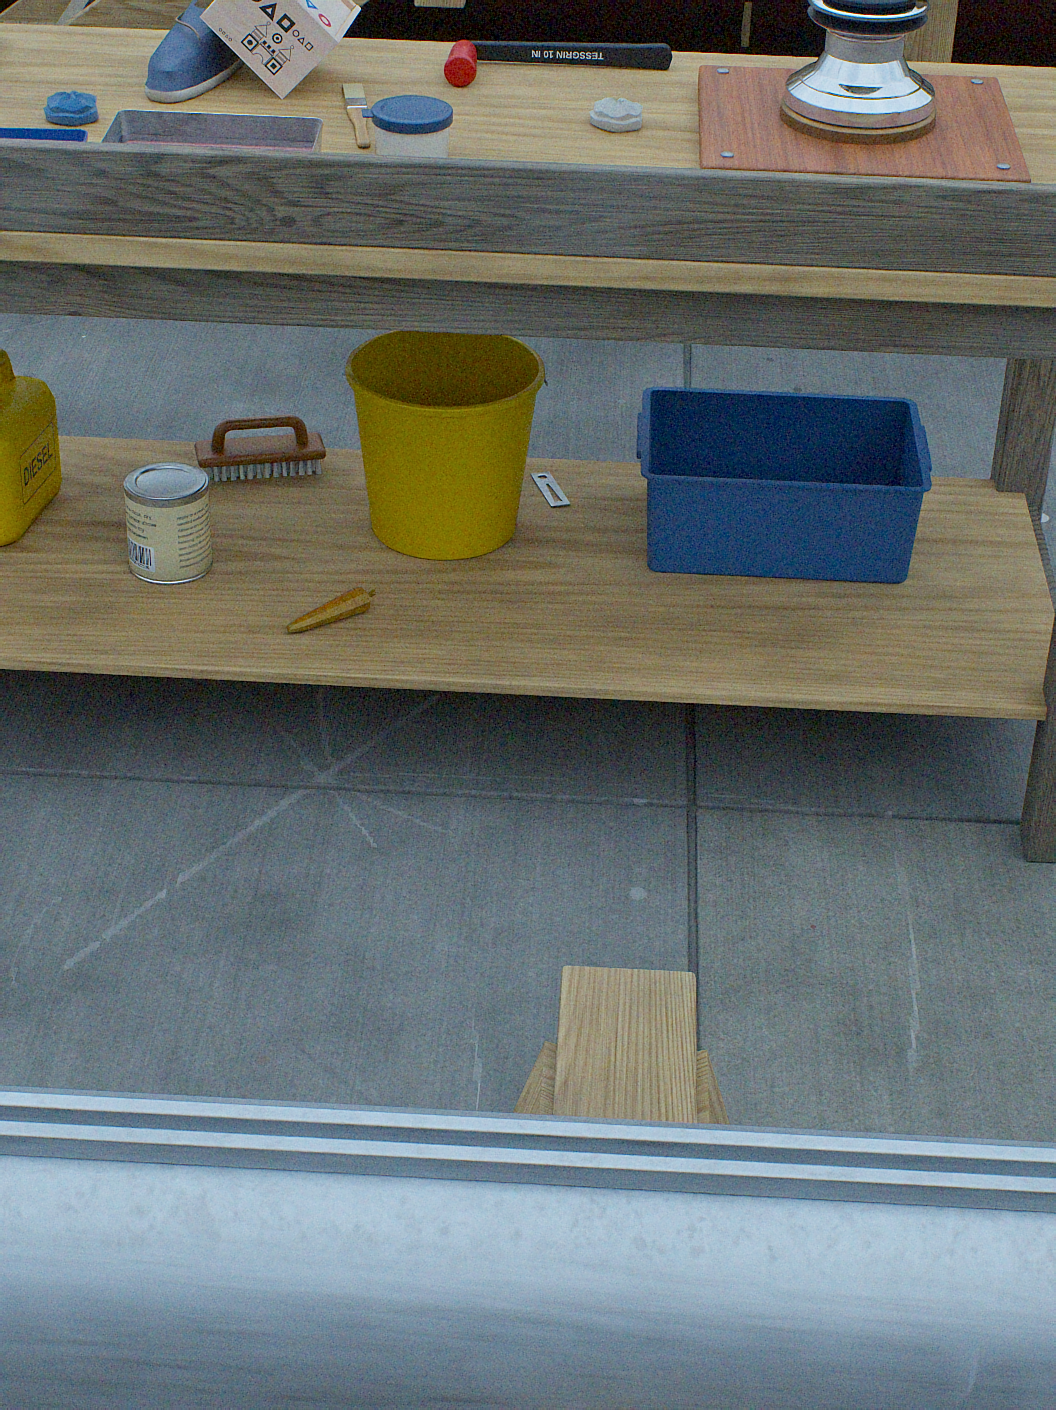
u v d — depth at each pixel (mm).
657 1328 1123
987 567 3340
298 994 2889
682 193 2662
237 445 3496
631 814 3212
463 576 3282
